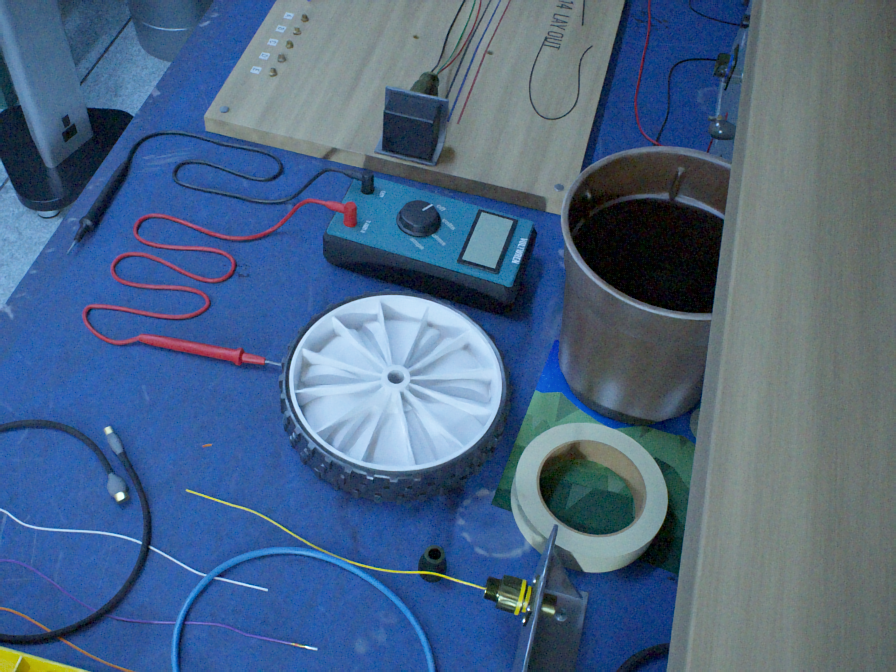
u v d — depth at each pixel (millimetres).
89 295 809
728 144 827
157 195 879
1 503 695
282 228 861
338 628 650
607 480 723
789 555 251
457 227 815
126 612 651
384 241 802
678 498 717
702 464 274
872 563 251
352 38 995
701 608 242
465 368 748
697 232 736
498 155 901
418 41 996
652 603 669
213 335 789
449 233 810
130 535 684
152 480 710
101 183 886
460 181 887
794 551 252
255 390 759
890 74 370
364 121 921
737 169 348
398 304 775
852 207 327
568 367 752
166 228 856
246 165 906
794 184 333
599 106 975
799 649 237
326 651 641
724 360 288
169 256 837
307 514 699
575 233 705
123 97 2358
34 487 703
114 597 651
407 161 891
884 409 279
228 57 998
